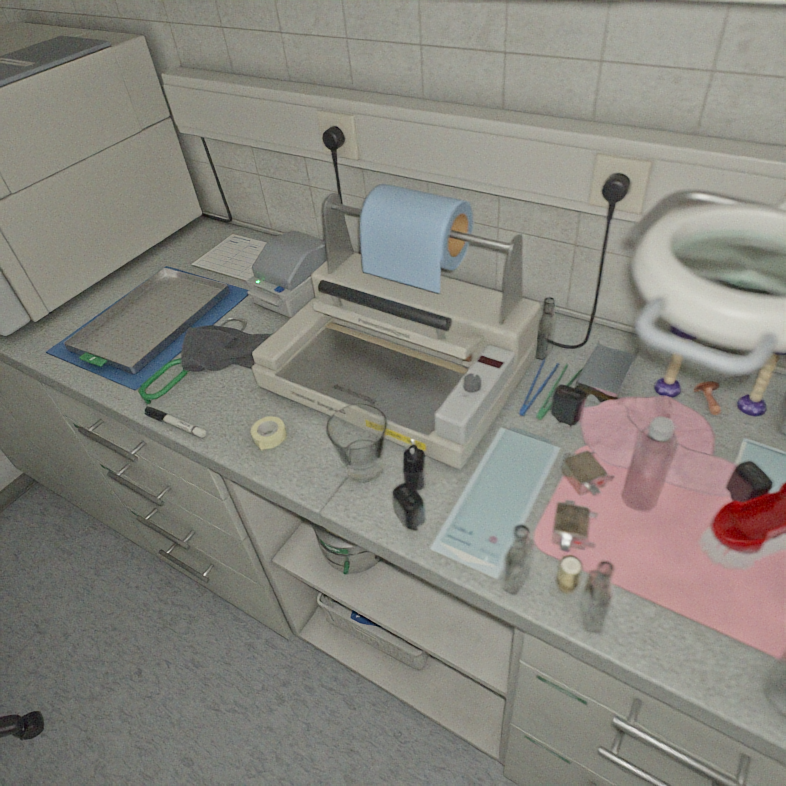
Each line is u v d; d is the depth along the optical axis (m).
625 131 0.898
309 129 1.166
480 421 0.927
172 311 1.292
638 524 0.842
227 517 1.211
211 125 1.300
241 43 1.195
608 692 0.820
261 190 1.432
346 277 1.099
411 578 1.284
